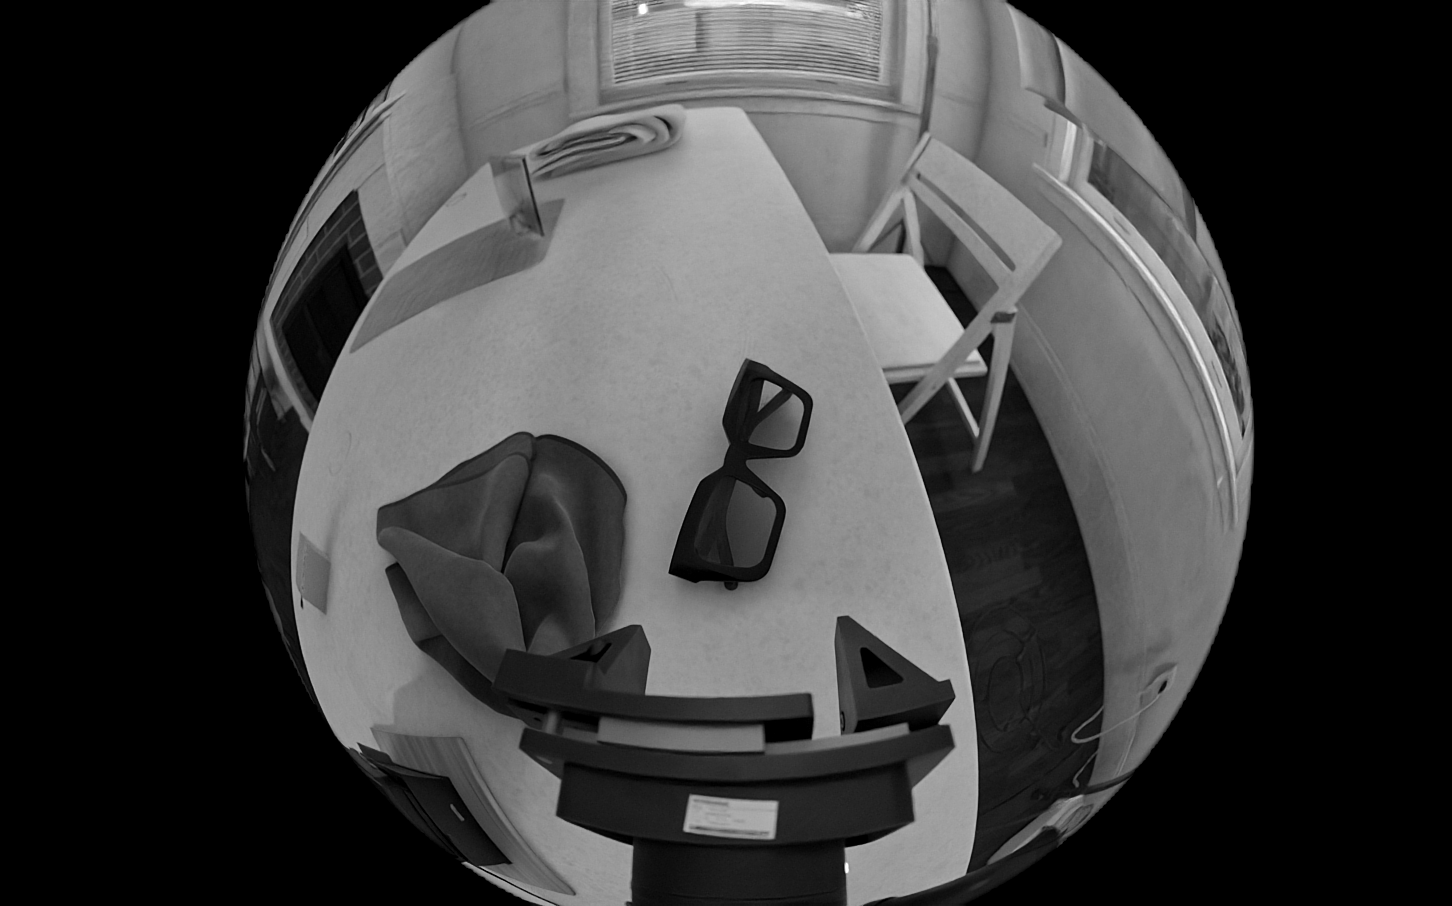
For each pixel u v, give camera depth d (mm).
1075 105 256
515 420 291
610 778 67
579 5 469
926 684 105
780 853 51
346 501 242
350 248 607
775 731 84
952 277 1621
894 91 960
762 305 354
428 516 233
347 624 176
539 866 92
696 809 60
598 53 733
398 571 212
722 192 486
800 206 464
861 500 258
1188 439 476
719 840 52
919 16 579
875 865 120
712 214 449
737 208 458
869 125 1102
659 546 242
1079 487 1000
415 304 395
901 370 727
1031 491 1065
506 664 91
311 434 286
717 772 68
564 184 551
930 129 1088
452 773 129
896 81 933
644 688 131
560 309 359
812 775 65
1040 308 1108
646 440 281
